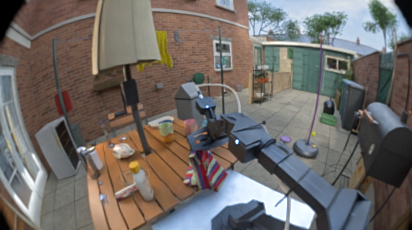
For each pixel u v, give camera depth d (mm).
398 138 205
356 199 102
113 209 386
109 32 341
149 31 445
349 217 86
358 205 90
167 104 3619
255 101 3947
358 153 1363
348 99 1850
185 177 555
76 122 2068
